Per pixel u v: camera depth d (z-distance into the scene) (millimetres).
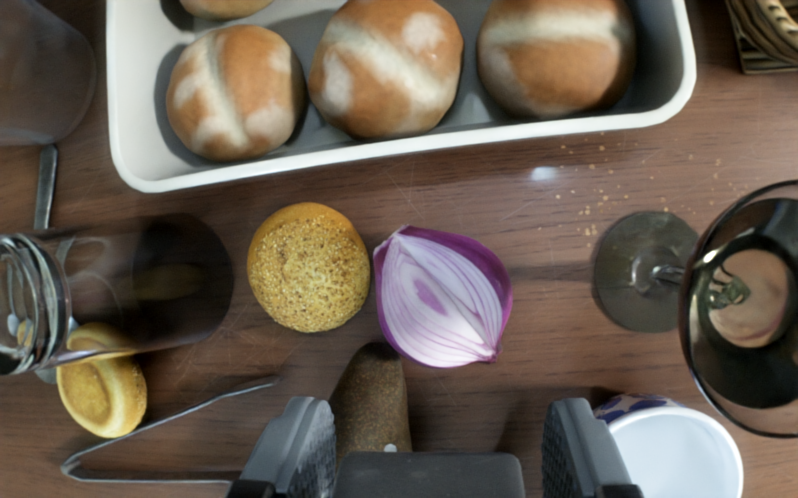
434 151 308
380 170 314
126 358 322
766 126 274
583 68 237
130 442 360
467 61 294
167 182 262
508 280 265
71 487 376
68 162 351
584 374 304
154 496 361
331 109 266
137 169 273
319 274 288
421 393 321
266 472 126
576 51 234
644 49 255
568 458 134
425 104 263
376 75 252
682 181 286
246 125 274
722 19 273
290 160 250
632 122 223
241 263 333
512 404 313
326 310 295
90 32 340
